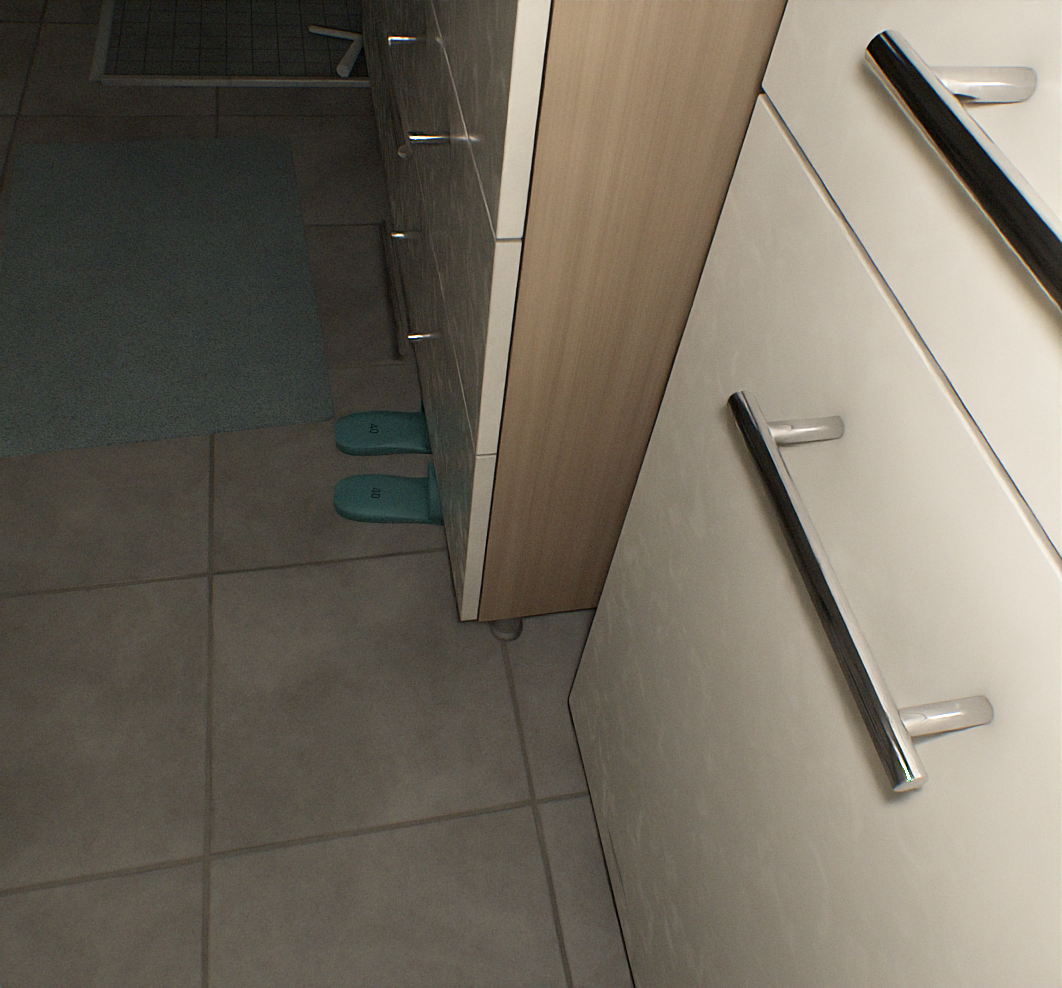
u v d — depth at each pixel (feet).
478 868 3.118
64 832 3.029
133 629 3.498
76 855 2.991
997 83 0.876
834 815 1.396
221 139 5.463
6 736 3.196
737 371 1.593
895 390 1.152
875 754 1.270
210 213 5.032
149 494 3.881
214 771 3.209
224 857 3.042
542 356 2.273
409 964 2.914
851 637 1.055
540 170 1.854
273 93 5.861
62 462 3.927
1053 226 0.715
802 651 1.451
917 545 1.135
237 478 3.987
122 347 4.351
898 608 1.186
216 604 3.605
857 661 1.038
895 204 1.119
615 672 2.508
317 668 3.491
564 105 1.753
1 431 3.968
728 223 1.577
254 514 3.884
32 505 3.779
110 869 2.977
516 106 1.738
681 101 1.798
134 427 4.068
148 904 2.929
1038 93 0.886
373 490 3.957
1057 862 0.950
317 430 4.206
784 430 1.254
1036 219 0.722
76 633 3.460
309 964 2.880
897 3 1.082
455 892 3.062
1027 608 0.960
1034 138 0.896
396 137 2.449
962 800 1.093
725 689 1.768
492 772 3.327
